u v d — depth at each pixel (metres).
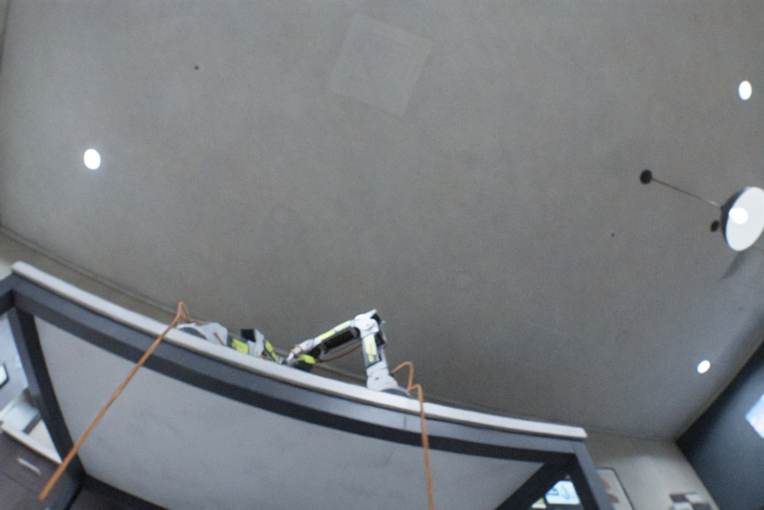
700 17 1.833
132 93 2.193
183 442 0.740
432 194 2.494
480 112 2.255
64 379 0.681
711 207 2.452
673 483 2.957
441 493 0.796
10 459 0.874
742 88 2.007
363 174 2.446
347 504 0.826
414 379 3.202
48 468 0.944
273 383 0.617
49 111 2.209
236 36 2.062
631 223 2.541
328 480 0.774
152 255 2.732
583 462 0.644
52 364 0.662
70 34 1.970
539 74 2.131
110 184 2.477
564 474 0.701
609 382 3.263
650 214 2.504
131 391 0.674
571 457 0.672
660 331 2.995
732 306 2.886
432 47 2.092
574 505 1.858
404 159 2.398
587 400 3.366
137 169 2.430
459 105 2.241
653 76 2.066
